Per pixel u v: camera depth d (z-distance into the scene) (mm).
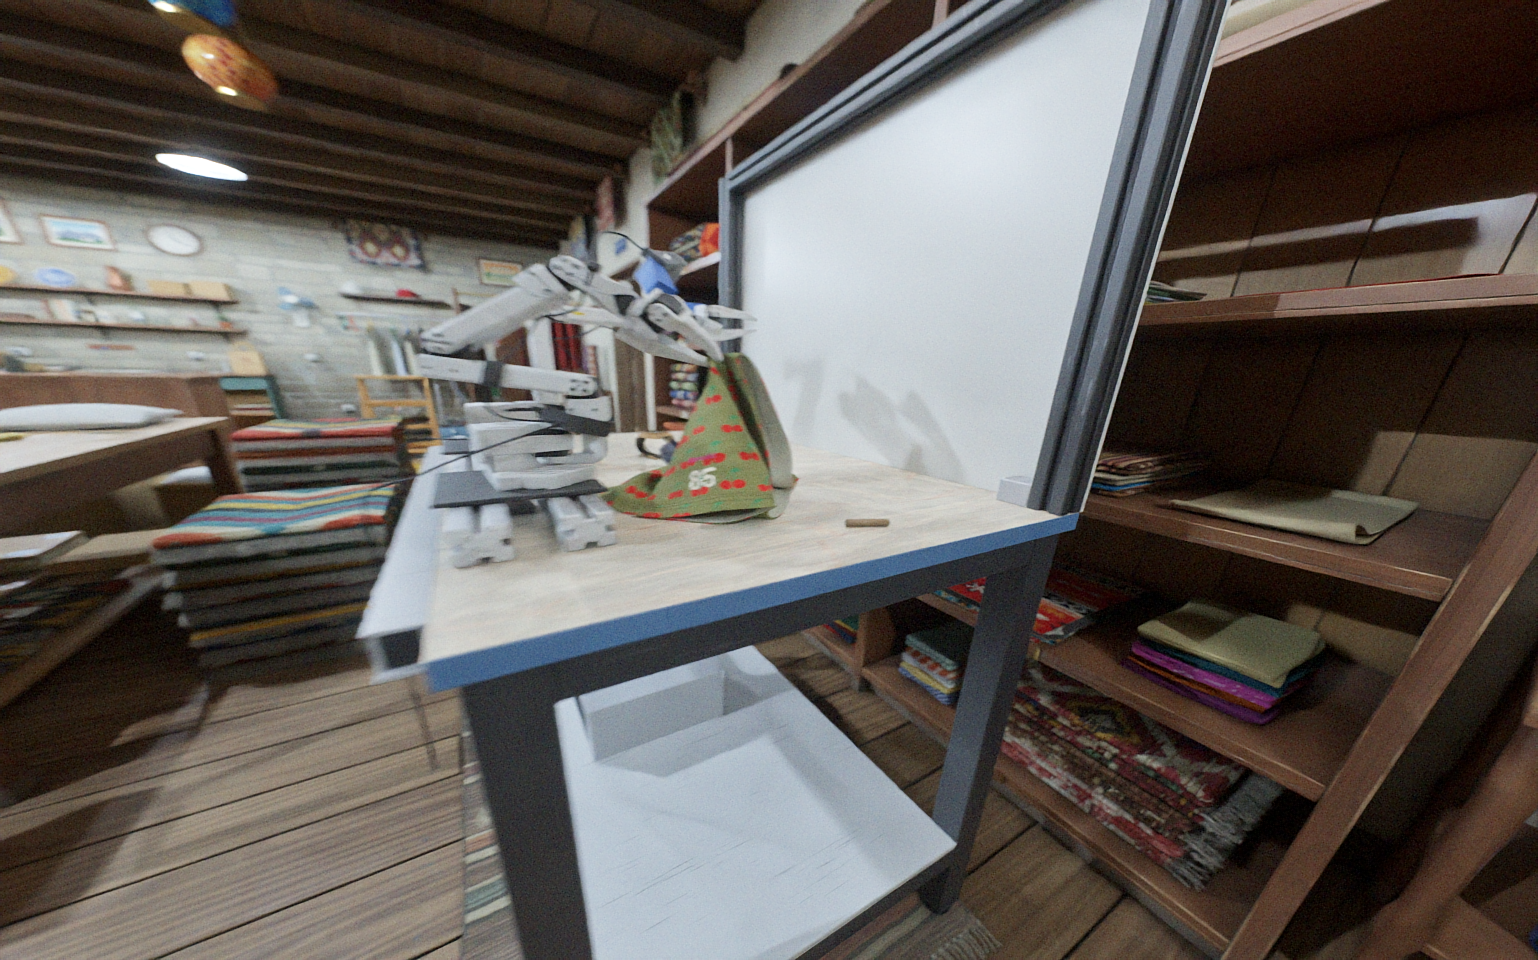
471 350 454
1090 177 490
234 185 3939
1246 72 580
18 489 1092
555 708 303
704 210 2101
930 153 640
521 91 2561
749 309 1087
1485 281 436
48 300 3947
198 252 4365
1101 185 483
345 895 795
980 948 741
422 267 5106
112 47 2218
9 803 935
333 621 1420
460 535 348
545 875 343
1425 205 703
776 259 970
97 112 2882
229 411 3934
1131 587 1055
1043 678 976
